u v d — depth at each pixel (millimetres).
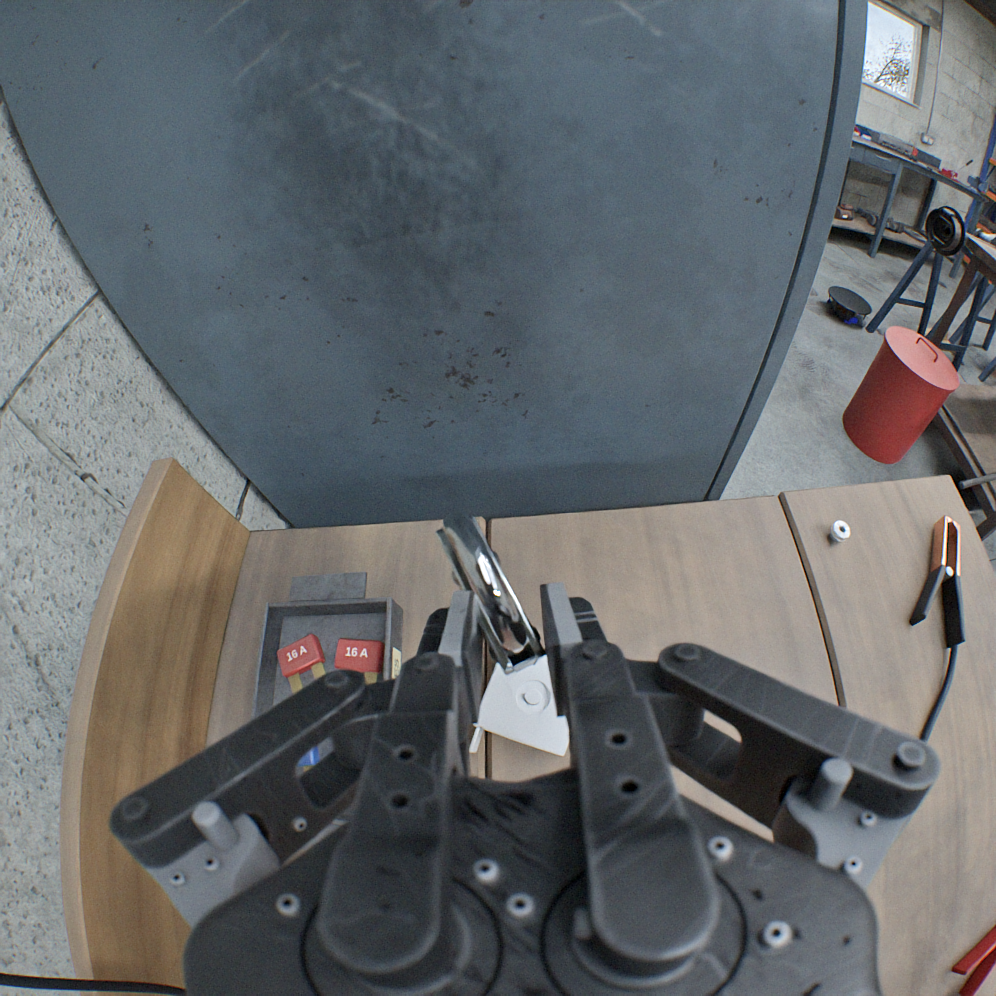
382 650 233
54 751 121
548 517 281
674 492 372
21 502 135
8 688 104
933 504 239
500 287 208
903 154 1685
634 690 70
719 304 211
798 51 87
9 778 82
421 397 274
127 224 144
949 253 1002
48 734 121
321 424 291
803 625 214
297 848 57
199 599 234
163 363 229
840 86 95
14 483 130
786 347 233
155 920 103
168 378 240
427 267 197
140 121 100
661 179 155
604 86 121
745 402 276
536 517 282
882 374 1075
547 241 186
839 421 1370
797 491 266
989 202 1738
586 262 196
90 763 118
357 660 227
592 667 79
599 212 172
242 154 133
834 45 77
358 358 244
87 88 71
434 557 274
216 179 140
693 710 73
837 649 201
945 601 193
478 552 94
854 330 1693
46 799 100
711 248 183
